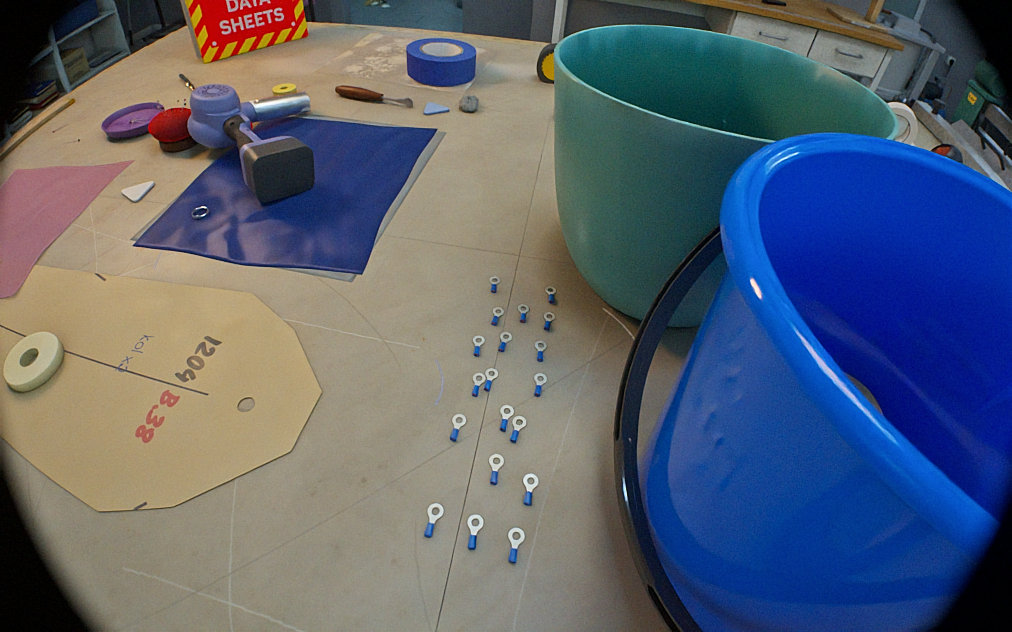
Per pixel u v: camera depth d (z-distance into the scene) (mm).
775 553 189
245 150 554
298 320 470
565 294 522
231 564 310
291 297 491
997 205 237
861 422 120
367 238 564
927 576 130
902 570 137
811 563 172
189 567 304
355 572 316
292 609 295
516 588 317
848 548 153
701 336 247
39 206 576
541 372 447
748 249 168
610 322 498
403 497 356
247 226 566
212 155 679
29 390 380
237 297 483
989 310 261
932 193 258
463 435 396
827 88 437
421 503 354
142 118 739
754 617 228
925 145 931
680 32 494
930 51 2185
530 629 299
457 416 407
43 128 740
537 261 558
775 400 168
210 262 519
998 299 254
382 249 553
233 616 286
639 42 497
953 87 3127
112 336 435
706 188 320
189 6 850
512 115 824
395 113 802
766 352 171
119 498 329
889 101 2453
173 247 532
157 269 506
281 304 483
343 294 499
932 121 988
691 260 341
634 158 333
